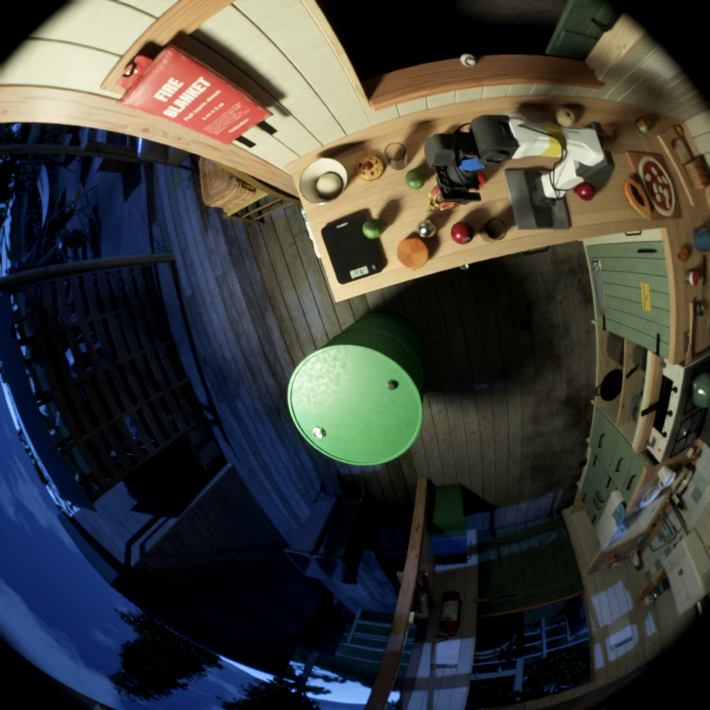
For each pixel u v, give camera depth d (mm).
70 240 2560
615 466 981
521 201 595
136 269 2171
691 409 409
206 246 2052
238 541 2506
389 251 803
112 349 2058
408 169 690
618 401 1200
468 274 1511
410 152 665
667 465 541
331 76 360
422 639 1148
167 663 2917
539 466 1714
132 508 2193
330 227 817
